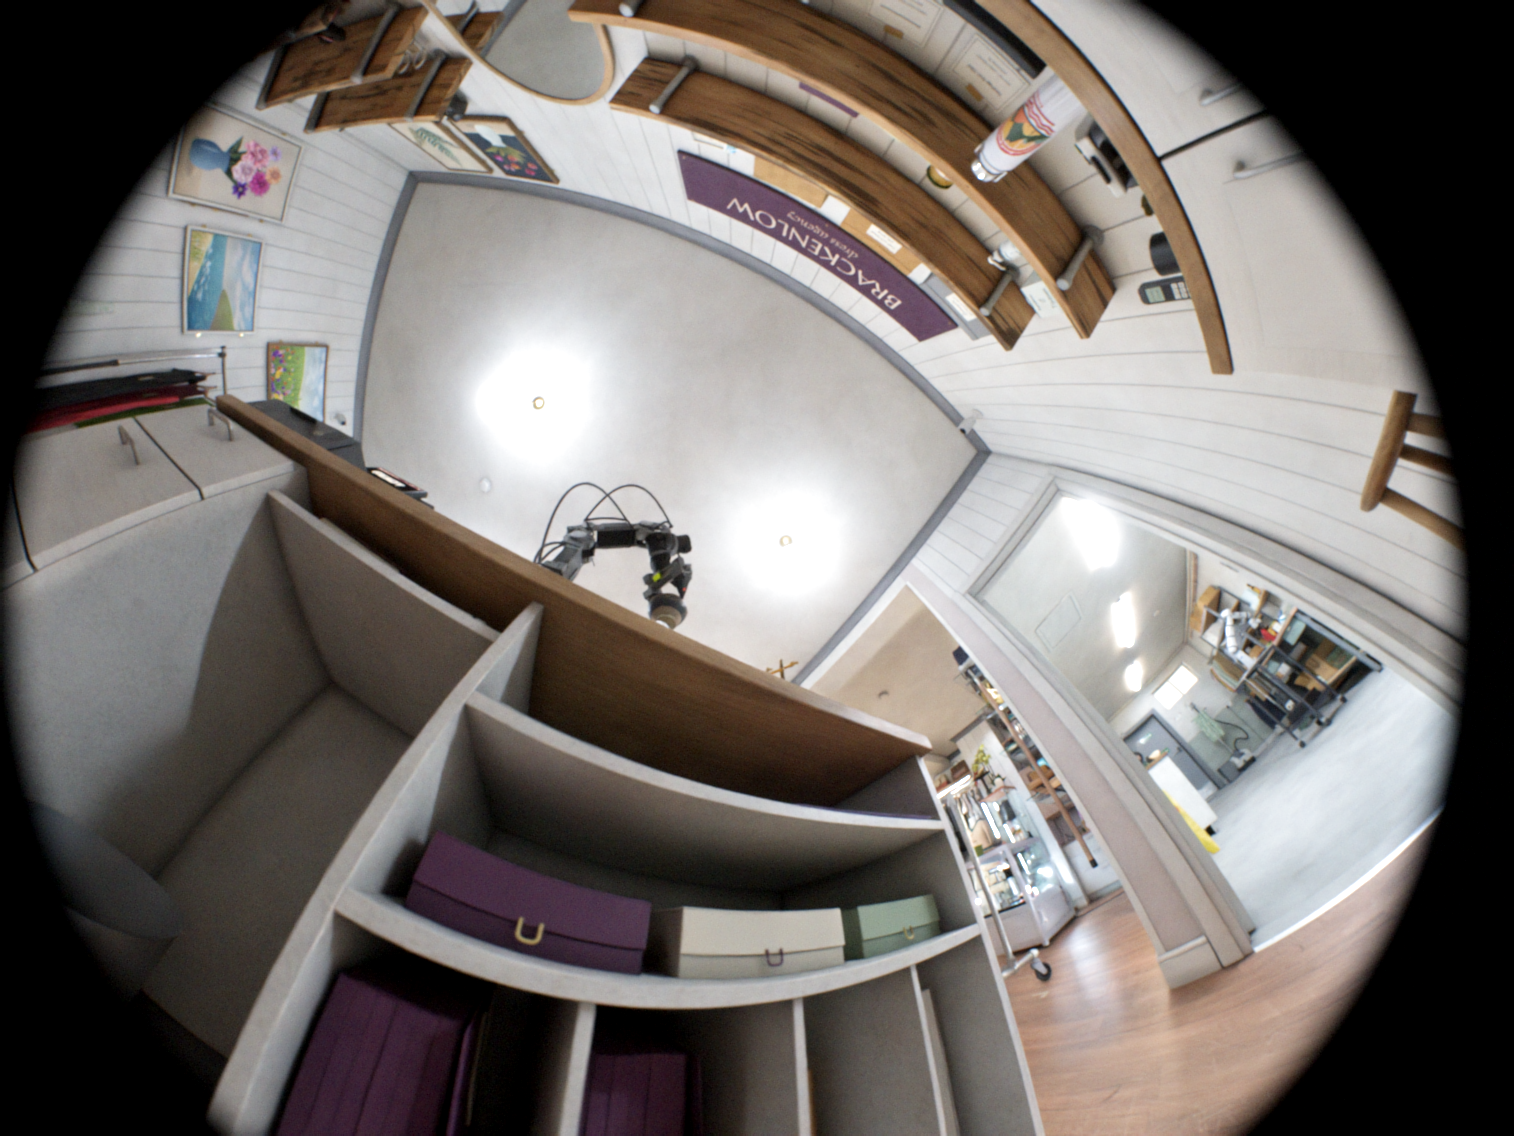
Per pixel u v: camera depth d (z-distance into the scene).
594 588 2.537
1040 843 1.792
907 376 1.592
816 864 0.485
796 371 1.652
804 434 1.883
